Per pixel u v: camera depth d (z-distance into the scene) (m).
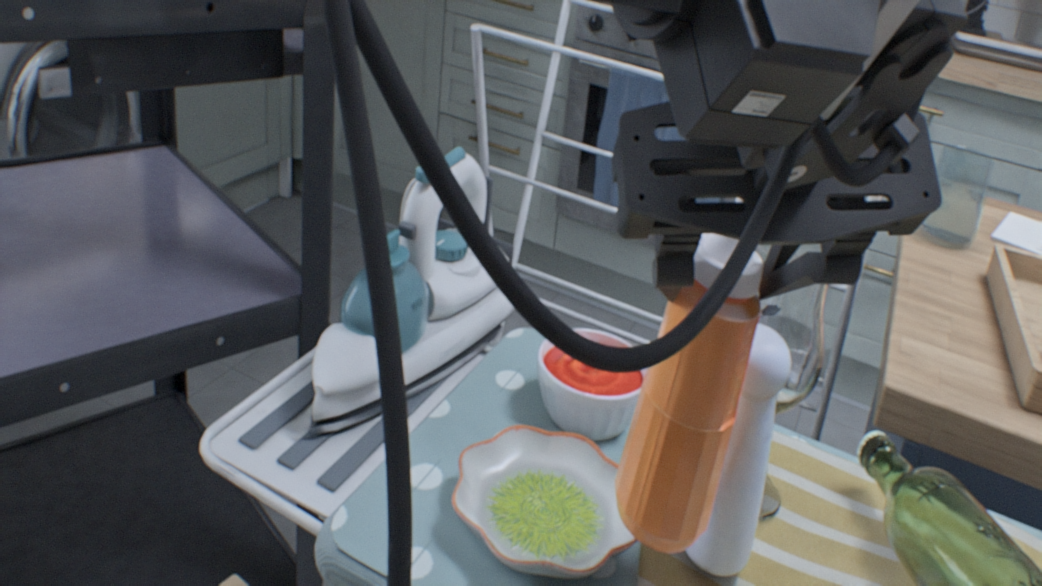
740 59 0.222
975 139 2.297
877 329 2.555
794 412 2.623
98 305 1.213
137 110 2.593
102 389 1.119
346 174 3.362
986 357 0.860
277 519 1.954
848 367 2.683
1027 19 2.655
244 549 1.579
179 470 1.728
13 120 2.240
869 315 2.555
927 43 0.280
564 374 0.722
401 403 0.181
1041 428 0.760
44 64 2.278
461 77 2.943
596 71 2.676
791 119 0.250
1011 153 2.268
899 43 0.276
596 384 0.716
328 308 1.328
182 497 1.667
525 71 2.839
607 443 0.714
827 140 0.292
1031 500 0.761
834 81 0.239
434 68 2.981
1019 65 2.287
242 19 1.094
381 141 3.174
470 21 2.870
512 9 2.799
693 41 0.238
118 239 1.382
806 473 0.716
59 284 1.245
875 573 0.626
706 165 0.404
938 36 0.279
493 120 2.933
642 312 1.422
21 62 2.249
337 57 0.176
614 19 2.605
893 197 0.388
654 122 0.392
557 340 0.214
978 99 2.268
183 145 2.829
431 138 0.191
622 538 0.599
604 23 2.623
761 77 0.227
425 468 0.656
